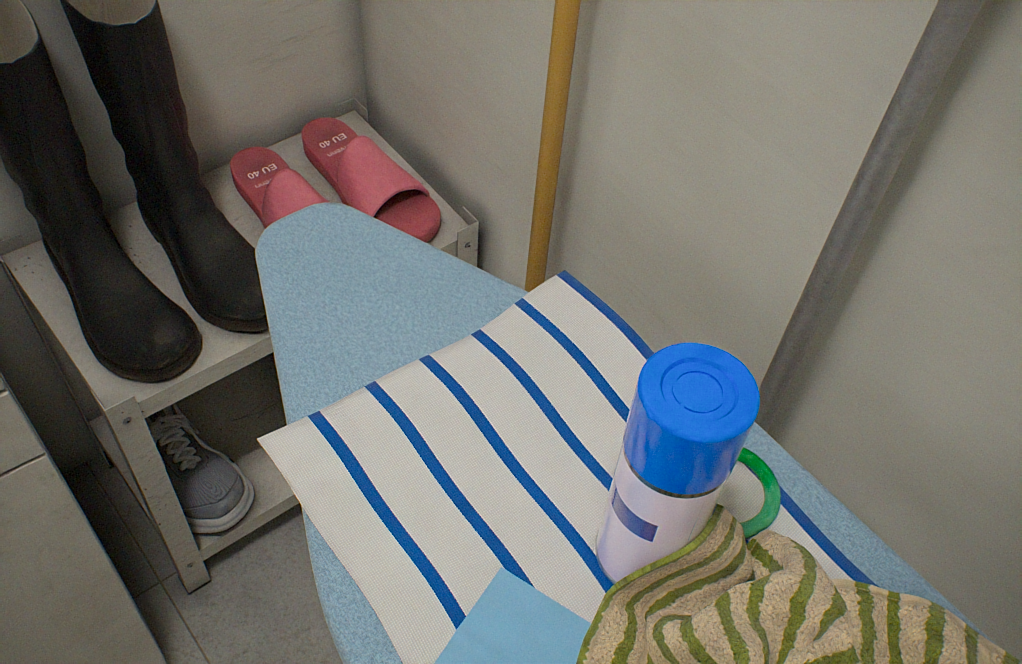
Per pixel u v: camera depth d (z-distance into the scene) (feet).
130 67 3.760
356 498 2.465
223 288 4.228
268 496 5.300
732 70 3.012
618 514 2.168
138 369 4.065
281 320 2.787
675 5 3.079
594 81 3.571
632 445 1.969
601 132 3.677
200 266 4.264
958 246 2.670
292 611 5.280
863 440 3.325
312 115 5.039
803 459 3.633
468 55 4.177
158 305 4.152
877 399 3.180
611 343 2.785
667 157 3.439
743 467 2.568
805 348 3.055
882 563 2.436
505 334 2.787
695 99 3.196
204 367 4.184
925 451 3.125
